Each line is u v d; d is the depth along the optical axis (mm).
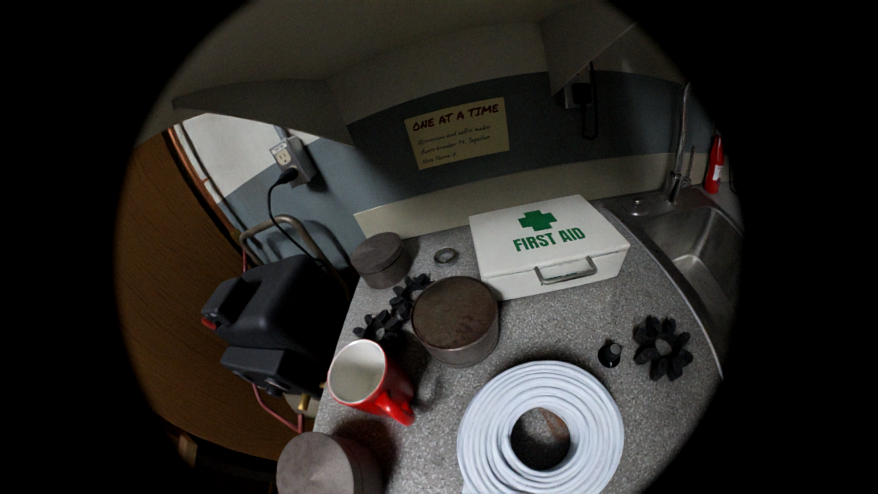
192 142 355
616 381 190
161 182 317
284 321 354
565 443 166
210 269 480
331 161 432
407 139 401
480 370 265
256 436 451
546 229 324
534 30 240
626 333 225
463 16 194
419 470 189
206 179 423
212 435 313
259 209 515
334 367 230
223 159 406
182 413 259
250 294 382
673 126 284
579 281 299
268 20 73
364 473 165
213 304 313
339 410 269
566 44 200
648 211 356
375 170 448
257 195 485
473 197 476
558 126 359
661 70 203
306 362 403
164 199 333
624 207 390
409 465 195
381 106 357
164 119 83
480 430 169
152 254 296
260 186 468
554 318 284
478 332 242
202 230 464
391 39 230
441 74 316
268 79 180
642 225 356
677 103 239
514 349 272
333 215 529
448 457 194
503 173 440
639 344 202
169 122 95
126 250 210
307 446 177
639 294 253
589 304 278
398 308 384
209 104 112
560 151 394
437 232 543
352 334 375
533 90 319
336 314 511
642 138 333
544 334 273
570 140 374
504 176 437
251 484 403
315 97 282
